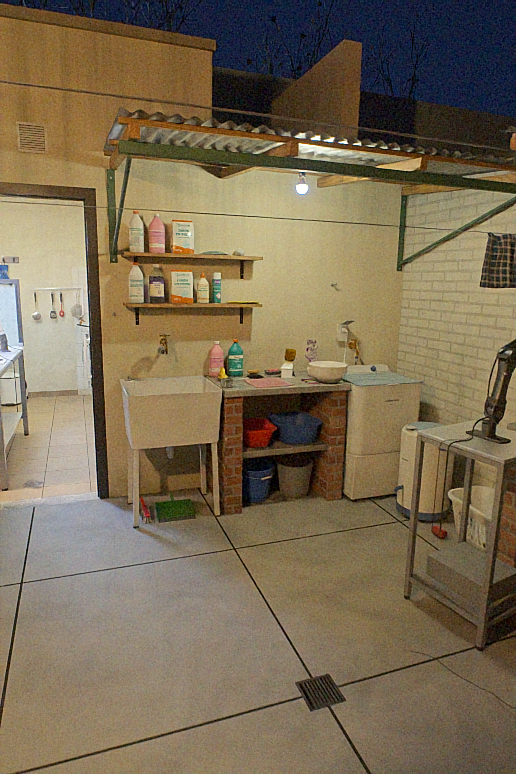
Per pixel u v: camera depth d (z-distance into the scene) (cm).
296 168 245.9
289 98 472.0
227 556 292.1
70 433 516.6
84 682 197.9
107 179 324.8
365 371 400.6
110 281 338.4
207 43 326.9
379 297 410.3
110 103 317.5
